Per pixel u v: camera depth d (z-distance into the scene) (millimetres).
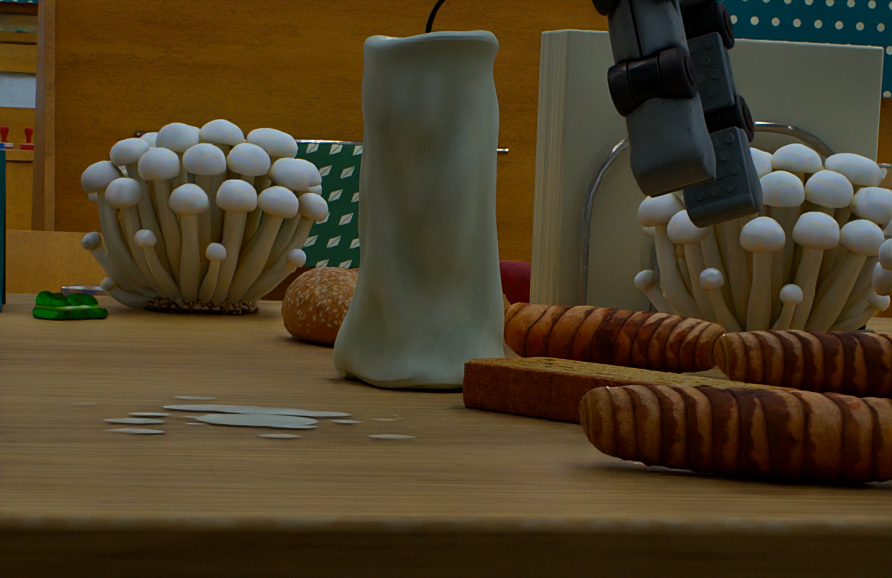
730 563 557
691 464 625
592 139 1077
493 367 750
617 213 1085
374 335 811
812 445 612
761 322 955
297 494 564
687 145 608
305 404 752
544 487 593
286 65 4963
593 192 1073
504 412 754
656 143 610
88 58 4873
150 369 838
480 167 810
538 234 1104
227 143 1084
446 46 796
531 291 1113
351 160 4881
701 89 658
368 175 809
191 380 808
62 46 4858
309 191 1123
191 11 4906
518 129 5089
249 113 4959
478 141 807
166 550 528
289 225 1112
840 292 952
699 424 618
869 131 1115
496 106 817
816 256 938
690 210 655
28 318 1030
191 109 4932
